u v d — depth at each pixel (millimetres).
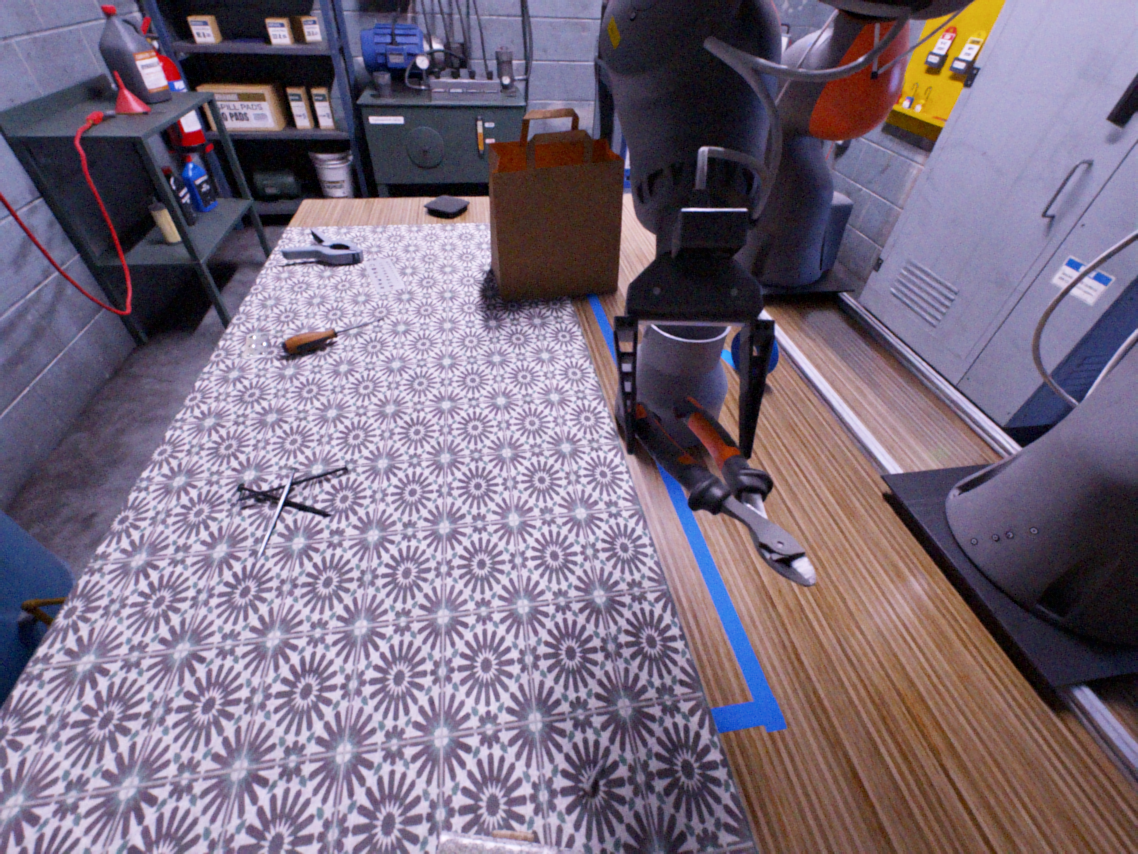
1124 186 1414
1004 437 791
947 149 1929
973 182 1839
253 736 472
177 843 414
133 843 413
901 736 494
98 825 421
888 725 501
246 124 2699
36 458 1628
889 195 2607
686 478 344
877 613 587
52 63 1815
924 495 688
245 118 2681
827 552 646
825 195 1028
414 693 504
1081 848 435
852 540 661
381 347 934
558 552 629
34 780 441
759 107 370
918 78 2370
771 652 549
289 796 440
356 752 466
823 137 960
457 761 464
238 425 771
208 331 2234
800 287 1118
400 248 1242
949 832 440
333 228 1314
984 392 1859
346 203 1446
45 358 1690
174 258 1964
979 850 432
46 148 1760
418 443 758
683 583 606
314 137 2752
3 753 455
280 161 3148
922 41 791
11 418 1553
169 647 528
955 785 466
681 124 362
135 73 1880
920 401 880
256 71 2832
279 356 903
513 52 2750
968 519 625
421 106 2602
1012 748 490
